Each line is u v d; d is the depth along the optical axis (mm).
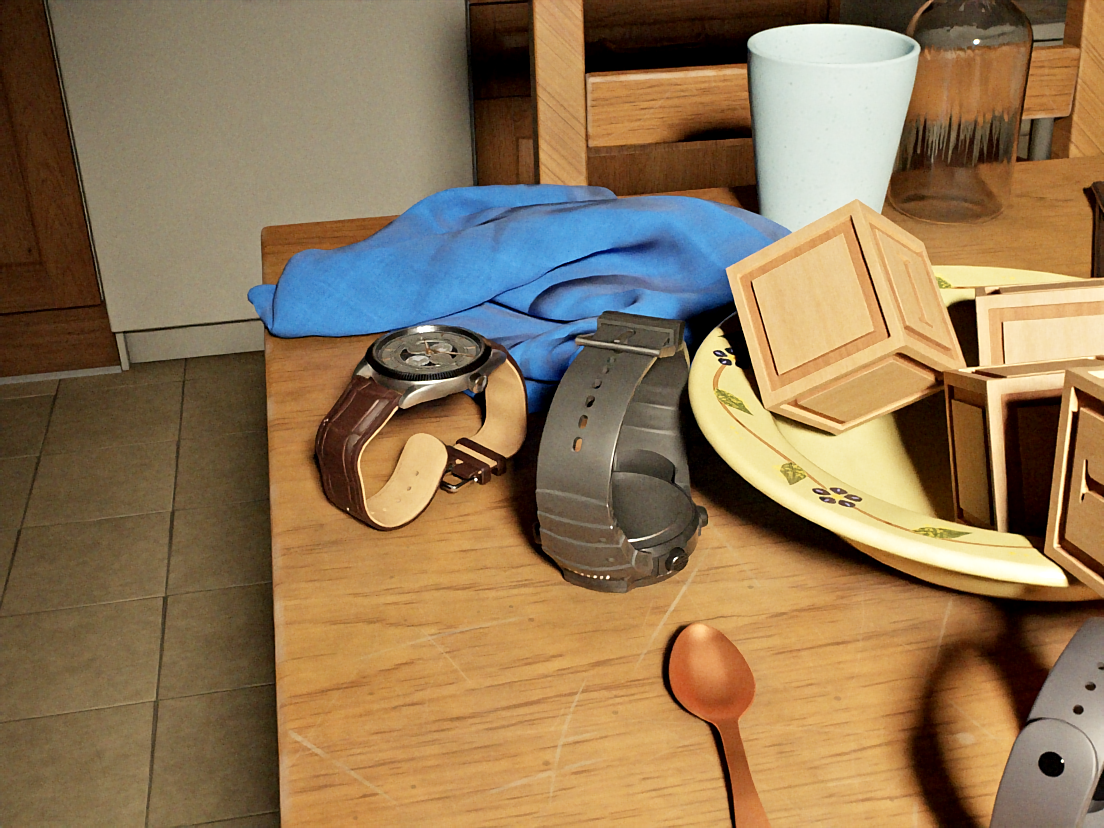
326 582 421
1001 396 372
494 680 379
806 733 358
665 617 403
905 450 468
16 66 1929
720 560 429
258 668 1565
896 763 348
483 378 430
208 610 1665
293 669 384
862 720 362
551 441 377
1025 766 278
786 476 379
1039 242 663
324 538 443
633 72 903
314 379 545
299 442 499
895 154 643
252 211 2087
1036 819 278
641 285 582
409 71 2034
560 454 376
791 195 639
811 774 345
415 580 422
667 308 533
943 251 655
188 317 2147
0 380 2211
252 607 1669
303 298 571
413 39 2013
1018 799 280
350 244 620
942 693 371
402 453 464
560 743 356
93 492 1913
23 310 2099
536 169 928
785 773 345
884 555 388
